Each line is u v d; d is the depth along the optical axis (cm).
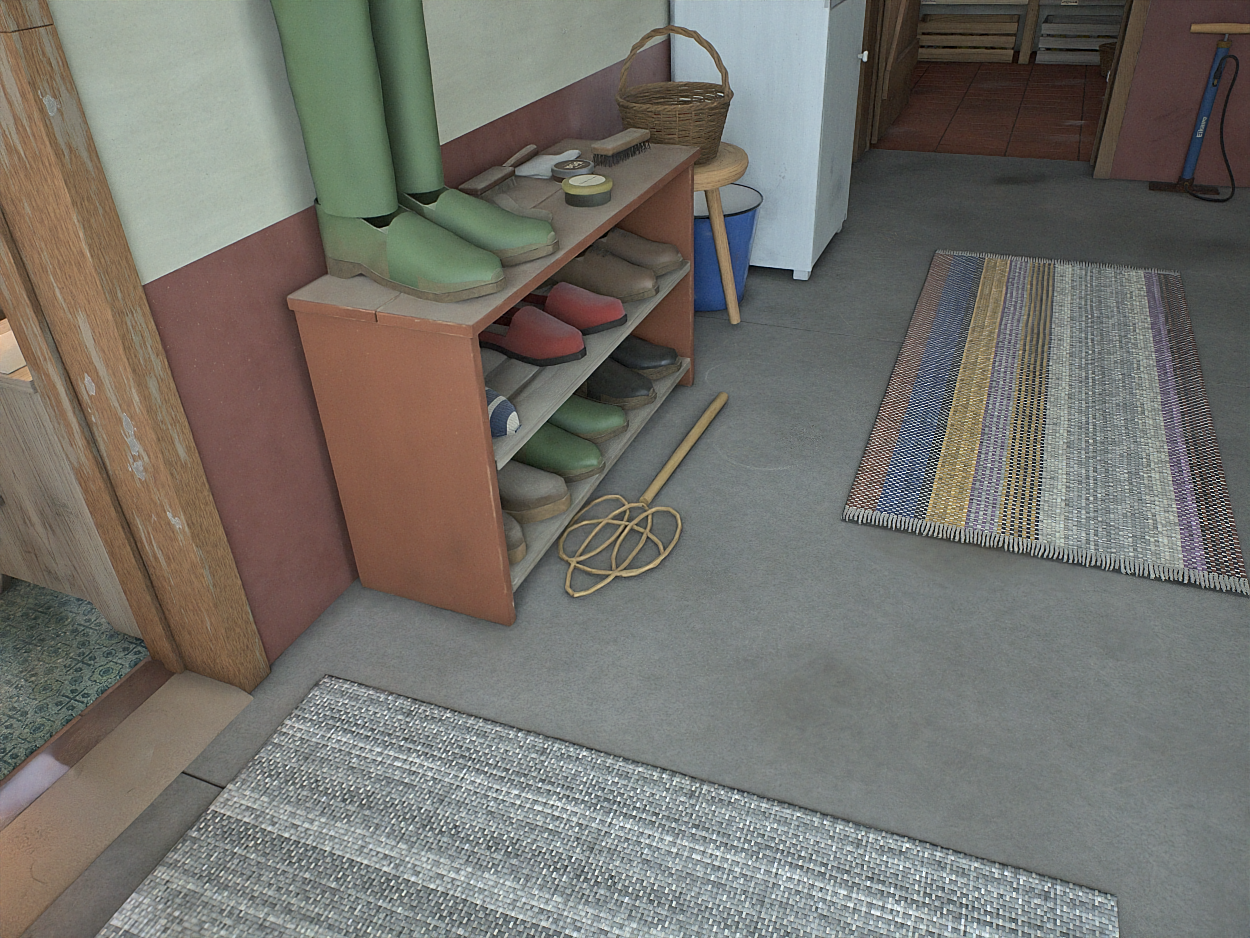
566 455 165.0
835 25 228.4
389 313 121.7
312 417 140.0
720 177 194.1
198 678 137.9
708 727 127.6
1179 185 306.8
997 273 256.0
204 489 121.4
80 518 135.2
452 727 128.8
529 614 148.3
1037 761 120.5
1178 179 307.0
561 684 135.4
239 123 117.3
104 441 117.4
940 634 140.6
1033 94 431.3
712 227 217.5
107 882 111.8
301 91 118.2
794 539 161.4
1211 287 242.0
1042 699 129.1
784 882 107.4
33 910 108.6
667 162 175.6
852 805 116.2
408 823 116.2
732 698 131.8
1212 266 253.6
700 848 111.5
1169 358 209.5
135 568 128.0
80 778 123.4
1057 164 338.1
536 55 180.5
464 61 159.1
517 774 121.7
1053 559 154.0
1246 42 288.3
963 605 145.7
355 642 144.7
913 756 122.0
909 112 412.7
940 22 495.9
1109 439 182.6
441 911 106.2
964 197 311.5
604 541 163.3
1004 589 148.4
